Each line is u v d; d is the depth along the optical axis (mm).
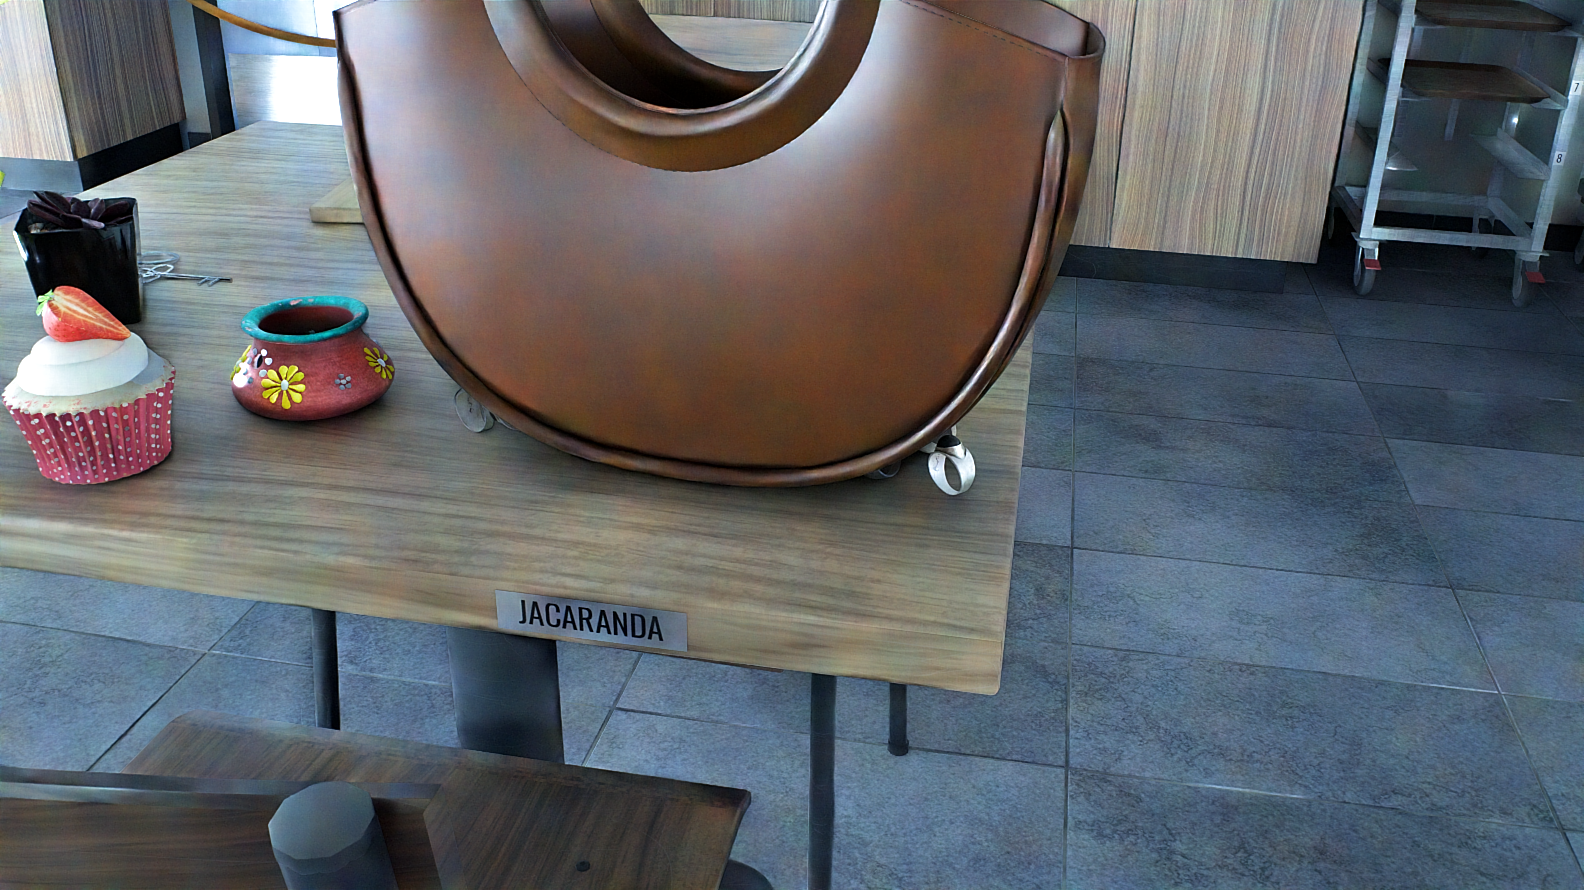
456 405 637
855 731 1650
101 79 3716
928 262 517
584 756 1597
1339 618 1898
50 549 554
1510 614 1914
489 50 533
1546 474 2323
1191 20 2878
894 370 541
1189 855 1464
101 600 1875
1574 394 2648
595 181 543
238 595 545
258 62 4049
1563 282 3285
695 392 567
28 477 585
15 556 559
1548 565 2041
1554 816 1529
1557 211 3490
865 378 545
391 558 531
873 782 1565
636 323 559
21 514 556
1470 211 3532
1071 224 526
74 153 3643
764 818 1506
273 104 4097
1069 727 1667
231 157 1096
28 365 567
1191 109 2954
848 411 554
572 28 624
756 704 1695
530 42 524
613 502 576
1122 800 1544
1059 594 1943
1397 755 1623
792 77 502
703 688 1723
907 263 519
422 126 552
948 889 1413
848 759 1602
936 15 479
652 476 599
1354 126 3385
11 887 309
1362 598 1947
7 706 1653
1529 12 3105
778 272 533
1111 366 2727
